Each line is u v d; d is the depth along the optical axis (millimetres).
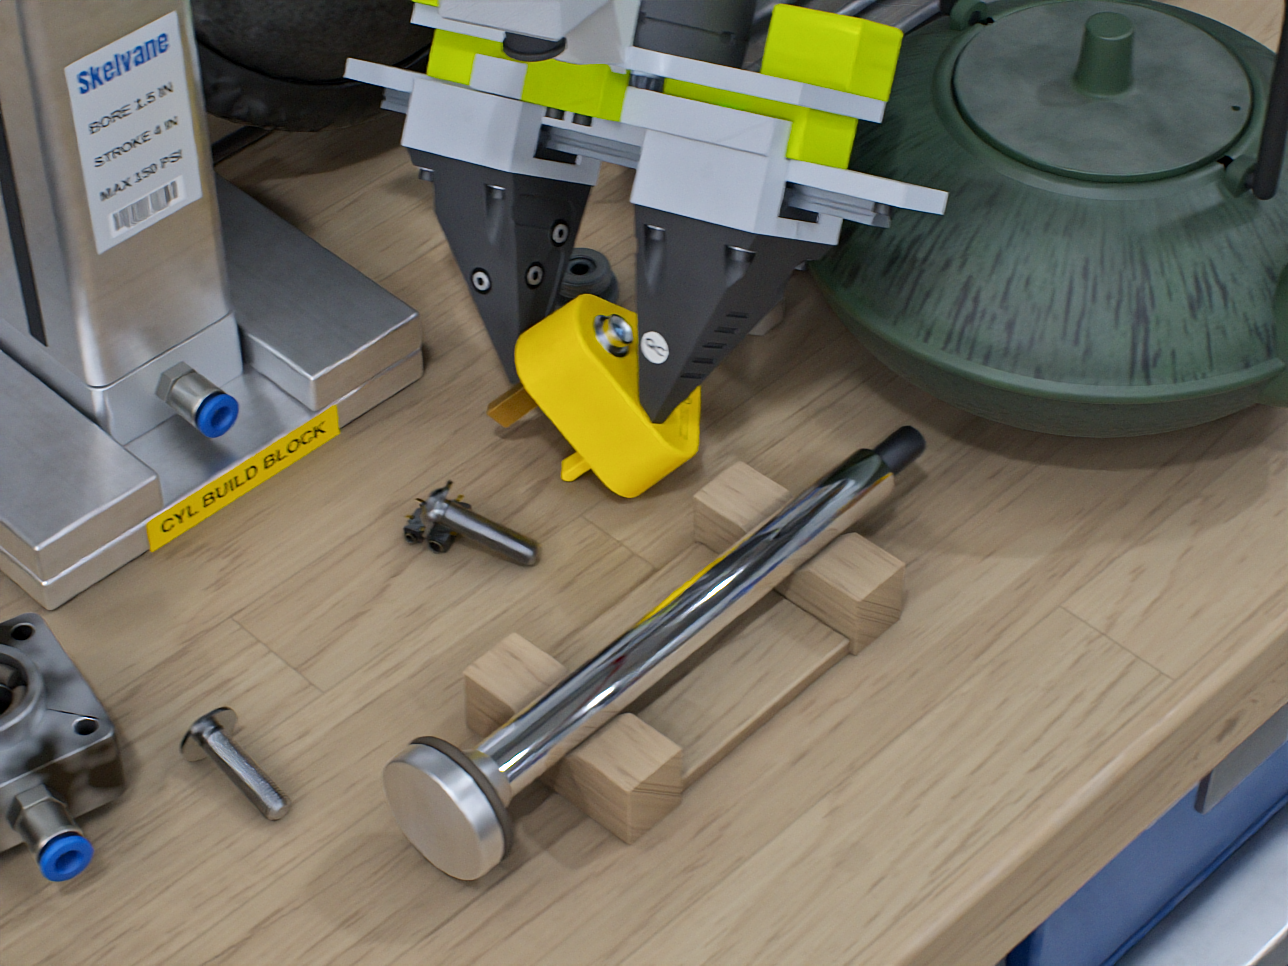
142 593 788
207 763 743
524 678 735
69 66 724
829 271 812
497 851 696
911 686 762
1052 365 777
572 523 807
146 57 742
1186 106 803
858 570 763
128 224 769
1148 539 802
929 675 765
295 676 765
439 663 768
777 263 763
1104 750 745
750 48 969
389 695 760
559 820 729
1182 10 853
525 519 809
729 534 782
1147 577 791
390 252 896
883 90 767
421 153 816
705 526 788
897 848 722
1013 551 799
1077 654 770
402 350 838
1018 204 783
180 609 783
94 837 725
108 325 784
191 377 808
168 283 793
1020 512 810
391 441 832
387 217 909
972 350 783
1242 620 779
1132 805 761
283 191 919
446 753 694
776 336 866
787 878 715
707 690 753
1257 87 813
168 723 753
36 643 735
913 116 812
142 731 751
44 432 797
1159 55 821
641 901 710
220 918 706
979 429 836
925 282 788
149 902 710
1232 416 839
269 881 715
